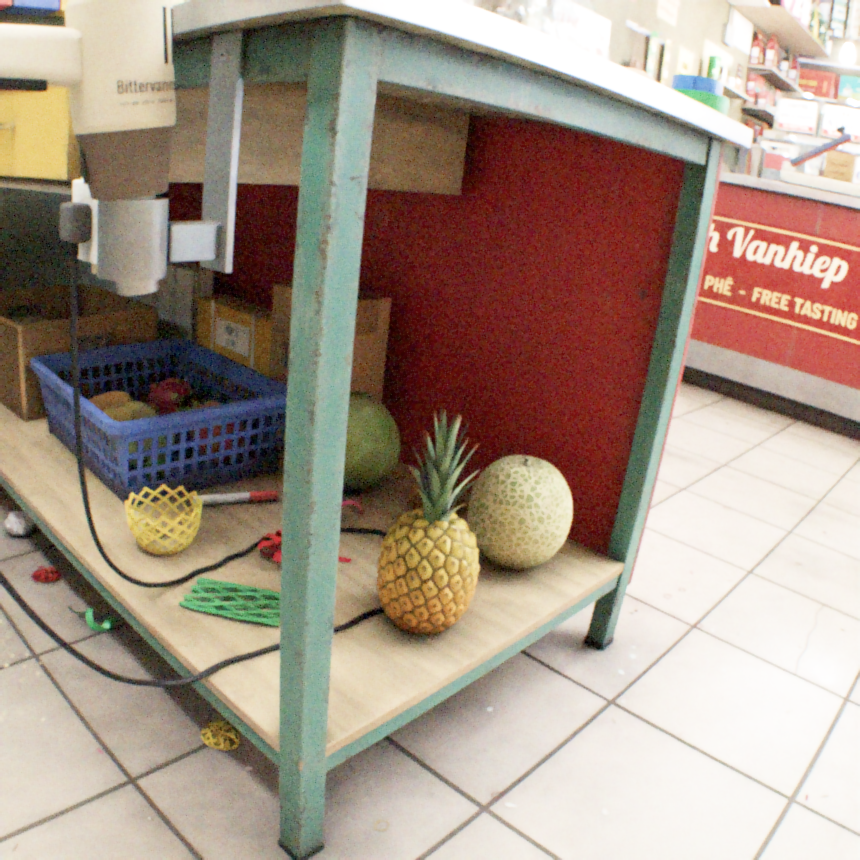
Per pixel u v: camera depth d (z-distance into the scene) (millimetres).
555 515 999
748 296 2640
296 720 665
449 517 860
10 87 411
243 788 837
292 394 556
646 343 1049
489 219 1185
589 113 669
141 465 1091
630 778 914
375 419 1190
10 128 811
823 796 884
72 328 717
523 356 1204
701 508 1765
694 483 1919
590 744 972
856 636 1272
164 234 526
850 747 980
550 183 1091
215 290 1772
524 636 952
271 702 753
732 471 2036
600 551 1185
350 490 1229
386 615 928
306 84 881
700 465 2051
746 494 1884
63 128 709
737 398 2807
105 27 422
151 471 1110
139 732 897
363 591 974
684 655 1185
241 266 1677
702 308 2782
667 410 1035
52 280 1857
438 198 1245
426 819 827
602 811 857
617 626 1251
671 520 1682
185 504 1045
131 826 756
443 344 1314
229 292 1732
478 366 1272
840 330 2428
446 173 1123
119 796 793
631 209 1013
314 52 460
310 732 675
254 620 875
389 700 779
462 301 1263
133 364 1439
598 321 1095
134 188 488
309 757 688
